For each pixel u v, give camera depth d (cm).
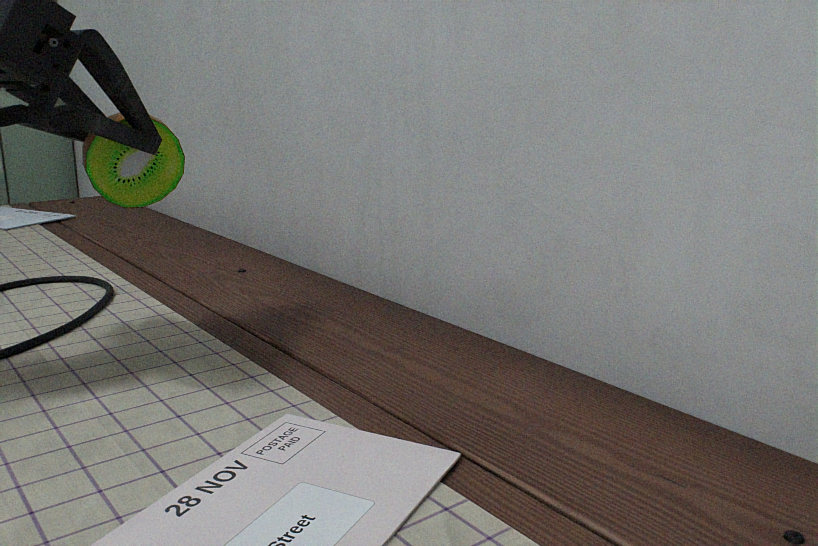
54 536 31.0
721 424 41.3
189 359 50.6
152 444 38.8
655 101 41.4
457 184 55.6
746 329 39.2
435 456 36.9
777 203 36.9
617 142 43.8
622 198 44.2
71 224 98.2
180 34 92.2
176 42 93.6
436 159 57.1
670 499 33.9
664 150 41.5
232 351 52.0
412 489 34.0
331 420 41.5
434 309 60.2
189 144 95.3
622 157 43.7
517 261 51.9
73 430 40.4
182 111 95.5
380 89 61.4
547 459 37.5
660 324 43.4
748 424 40.0
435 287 59.6
